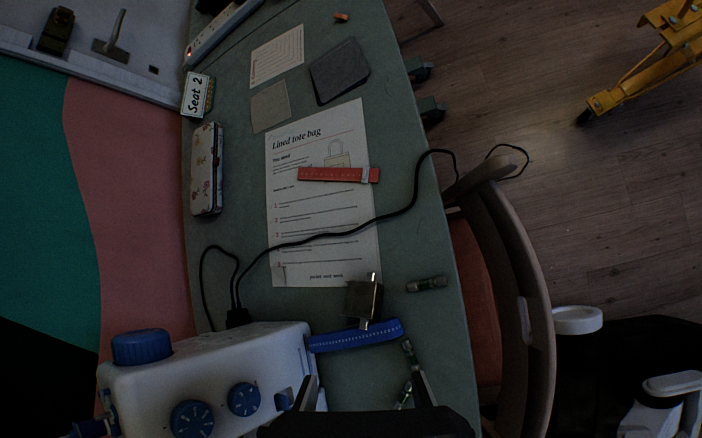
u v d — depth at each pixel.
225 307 0.553
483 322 0.499
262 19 0.577
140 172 0.602
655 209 0.715
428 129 1.129
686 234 0.650
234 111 0.585
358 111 0.437
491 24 1.017
